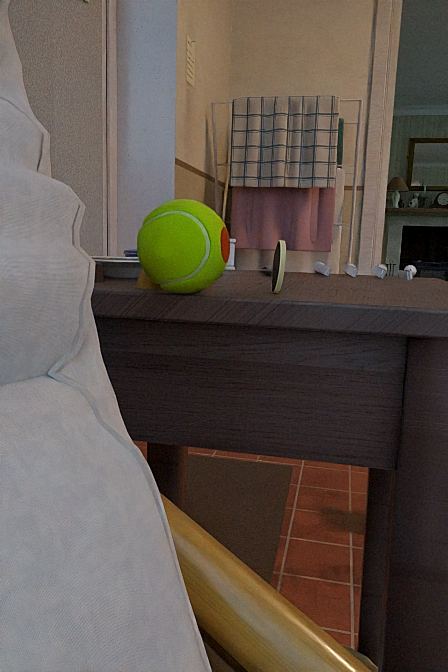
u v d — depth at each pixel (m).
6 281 0.167
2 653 0.140
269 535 1.337
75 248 0.200
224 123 2.529
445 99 6.123
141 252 0.370
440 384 0.378
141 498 0.190
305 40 2.480
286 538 1.335
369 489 0.712
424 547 0.400
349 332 0.363
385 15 2.380
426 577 0.404
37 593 0.151
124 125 1.876
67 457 0.178
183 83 1.892
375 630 0.746
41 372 0.200
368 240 2.547
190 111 1.995
